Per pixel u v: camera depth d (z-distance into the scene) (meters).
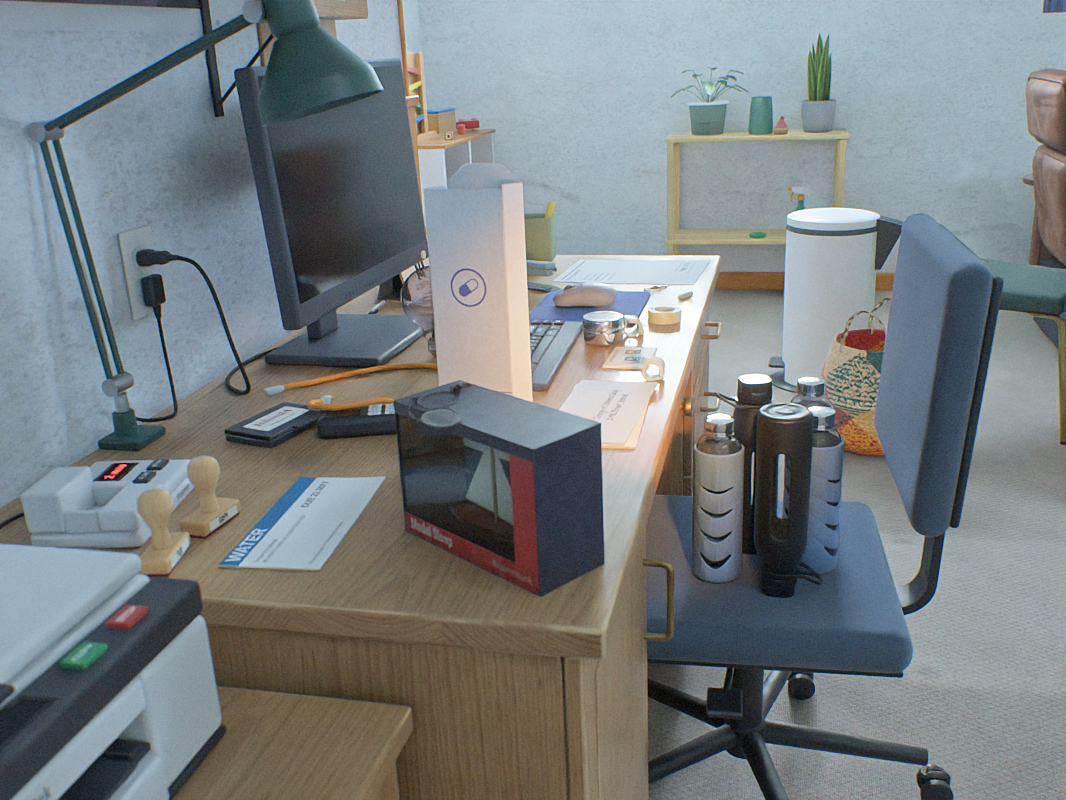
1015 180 4.697
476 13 4.973
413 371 1.509
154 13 1.376
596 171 5.097
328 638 0.899
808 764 1.773
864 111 4.740
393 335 1.643
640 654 1.221
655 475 1.137
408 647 0.883
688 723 1.892
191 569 0.952
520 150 5.145
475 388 0.988
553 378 1.430
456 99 5.131
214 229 1.545
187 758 0.786
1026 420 3.266
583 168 5.106
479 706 0.887
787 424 1.363
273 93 1.030
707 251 5.108
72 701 0.654
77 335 1.251
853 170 4.835
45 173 1.188
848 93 4.730
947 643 2.103
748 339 4.264
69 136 1.225
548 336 1.597
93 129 1.267
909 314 1.454
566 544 0.887
